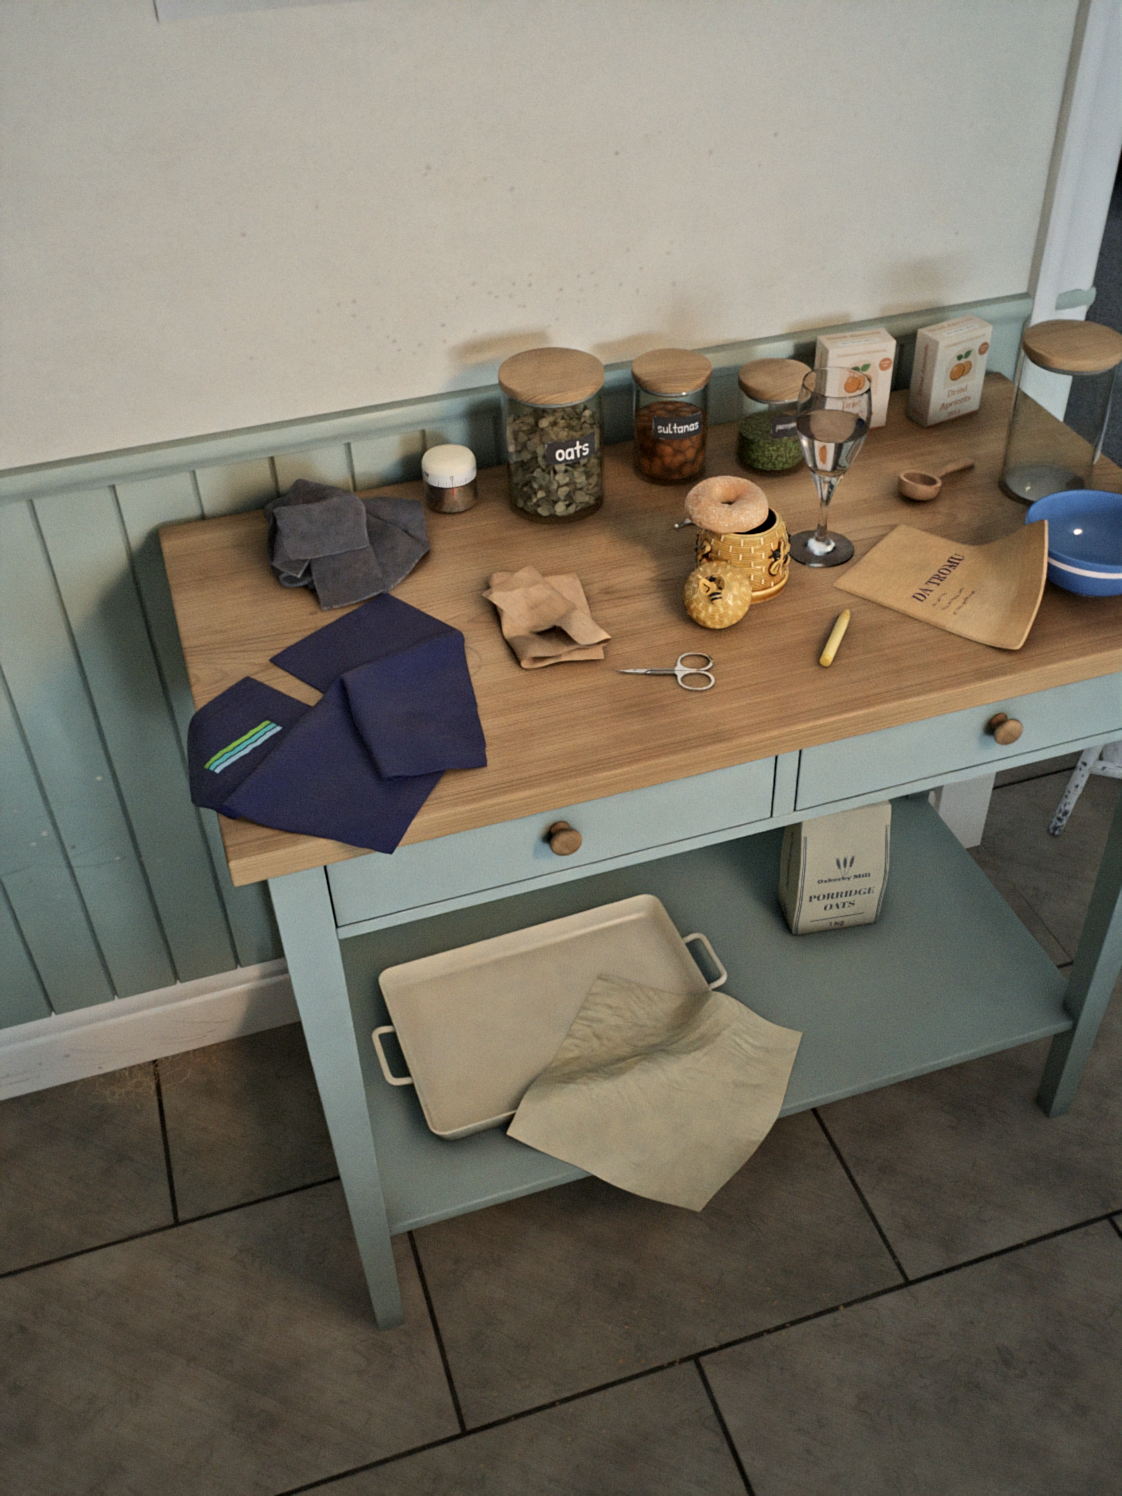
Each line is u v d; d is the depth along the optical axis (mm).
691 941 2079
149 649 1779
